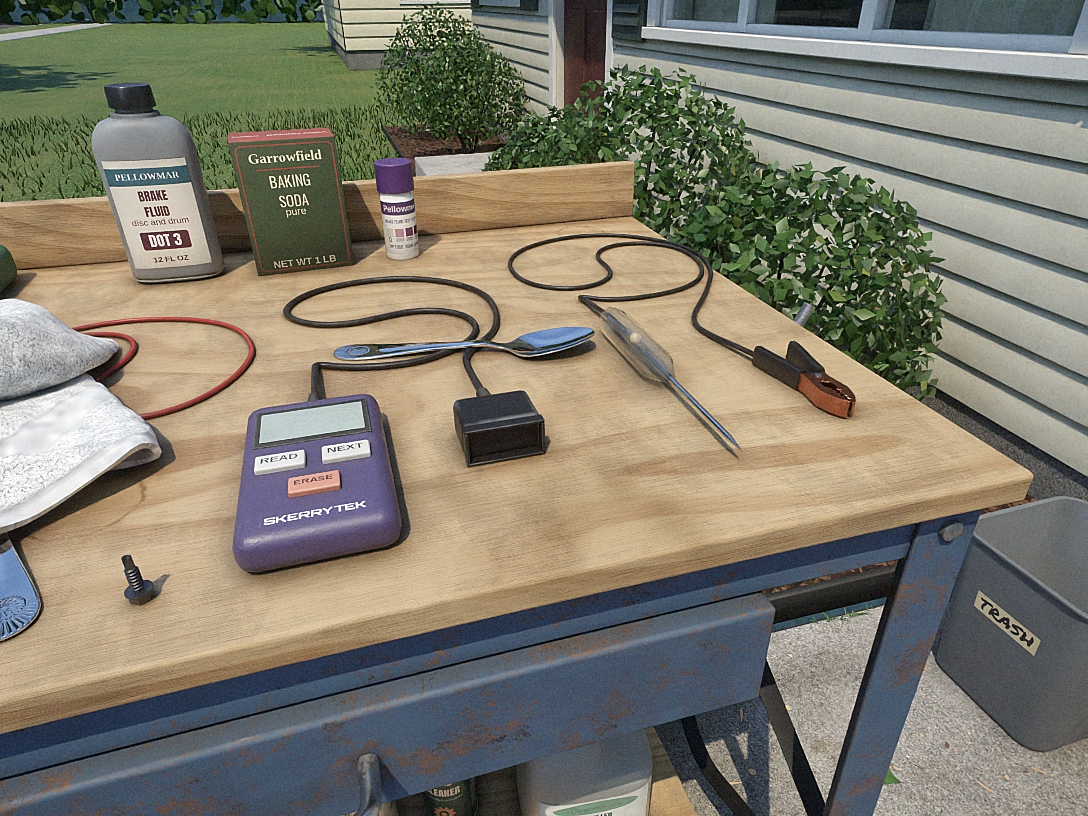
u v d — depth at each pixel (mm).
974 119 1714
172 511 363
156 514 360
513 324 564
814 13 7284
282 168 633
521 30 5111
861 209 1553
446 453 404
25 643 291
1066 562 1290
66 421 411
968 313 1806
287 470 354
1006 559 1124
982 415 1824
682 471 386
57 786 304
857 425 425
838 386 443
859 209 1554
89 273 679
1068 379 1592
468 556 329
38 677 276
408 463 396
